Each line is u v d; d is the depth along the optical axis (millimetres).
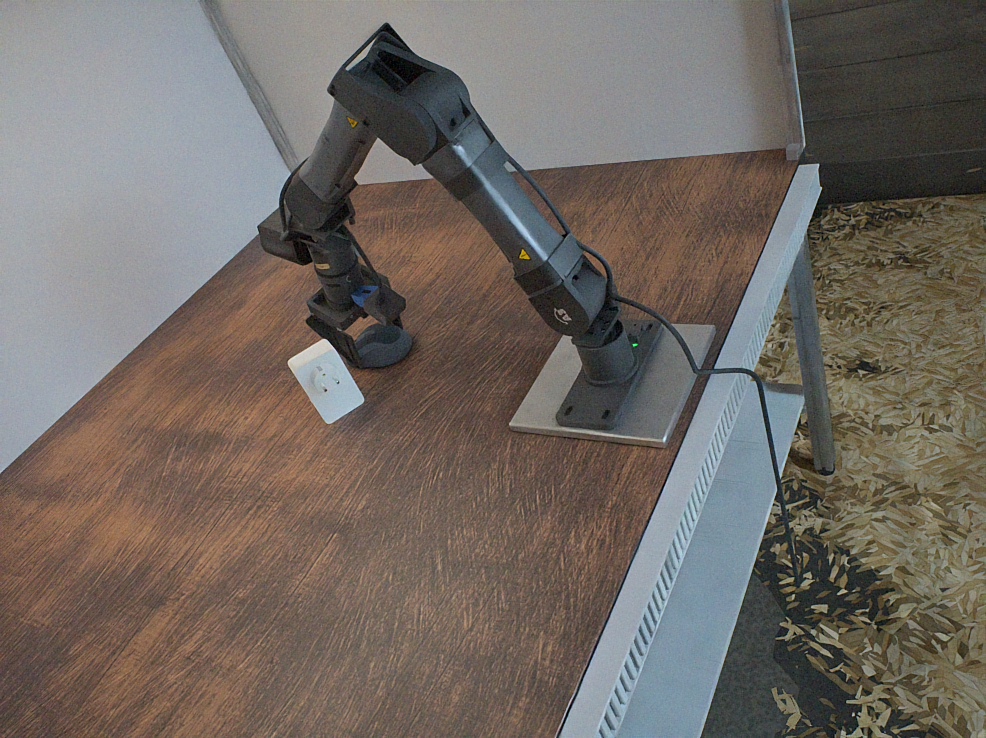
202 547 1034
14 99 1332
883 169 2305
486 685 751
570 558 829
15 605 1070
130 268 1522
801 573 1557
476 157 857
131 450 1267
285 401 1227
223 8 1616
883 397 1811
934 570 1471
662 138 1387
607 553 818
